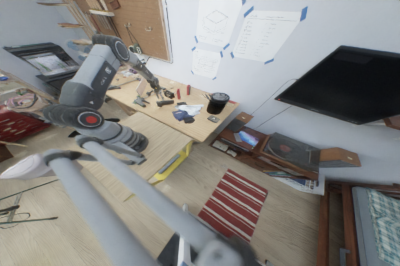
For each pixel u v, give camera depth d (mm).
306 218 1083
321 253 856
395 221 719
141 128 677
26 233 925
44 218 929
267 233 998
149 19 731
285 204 1151
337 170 1041
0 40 1074
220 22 567
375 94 459
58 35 1303
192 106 858
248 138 1030
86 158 180
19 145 1368
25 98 1132
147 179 490
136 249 71
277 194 1209
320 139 850
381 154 709
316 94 566
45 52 1179
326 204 1054
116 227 79
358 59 406
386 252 651
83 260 847
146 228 981
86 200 91
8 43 1113
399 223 714
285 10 434
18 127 1355
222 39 626
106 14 827
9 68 1212
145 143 565
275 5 437
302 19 431
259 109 910
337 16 389
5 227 942
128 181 99
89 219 81
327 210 1020
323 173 1191
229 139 1013
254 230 1007
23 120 1346
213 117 791
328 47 457
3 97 1306
